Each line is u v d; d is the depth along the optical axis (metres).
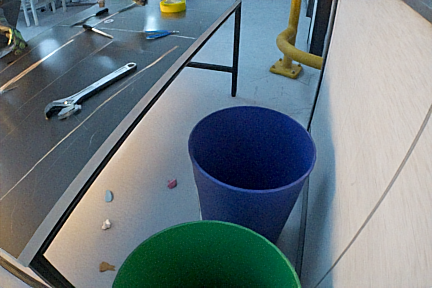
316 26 2.224
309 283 0.767
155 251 0.626
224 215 0.822
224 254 0.708
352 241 0.513
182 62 0.864
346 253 0.528
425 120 0.315
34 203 0.419
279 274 0.591
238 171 1.165
